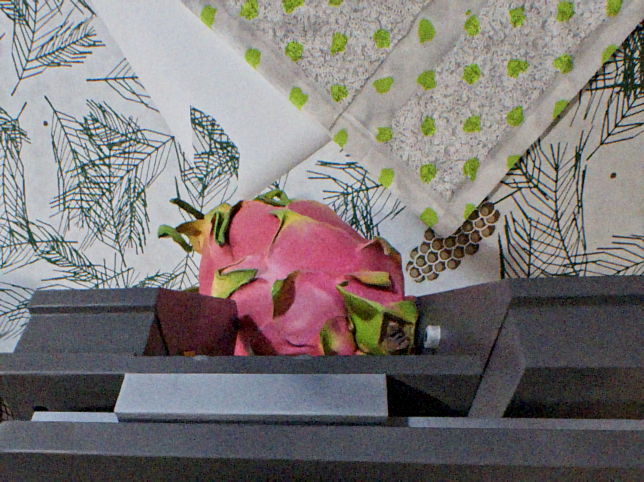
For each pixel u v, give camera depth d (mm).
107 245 256
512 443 67
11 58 243
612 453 64
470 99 226
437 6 220
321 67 228
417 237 241
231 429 73
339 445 70
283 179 242
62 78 243
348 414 72
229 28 228
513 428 75
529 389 82
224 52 234
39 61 242
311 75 229
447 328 127
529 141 226
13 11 239
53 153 250
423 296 159
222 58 235
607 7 214
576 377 79
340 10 223
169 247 253
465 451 67
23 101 246
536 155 231
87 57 240
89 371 83
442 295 134
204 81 237
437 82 225
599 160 229
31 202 255
